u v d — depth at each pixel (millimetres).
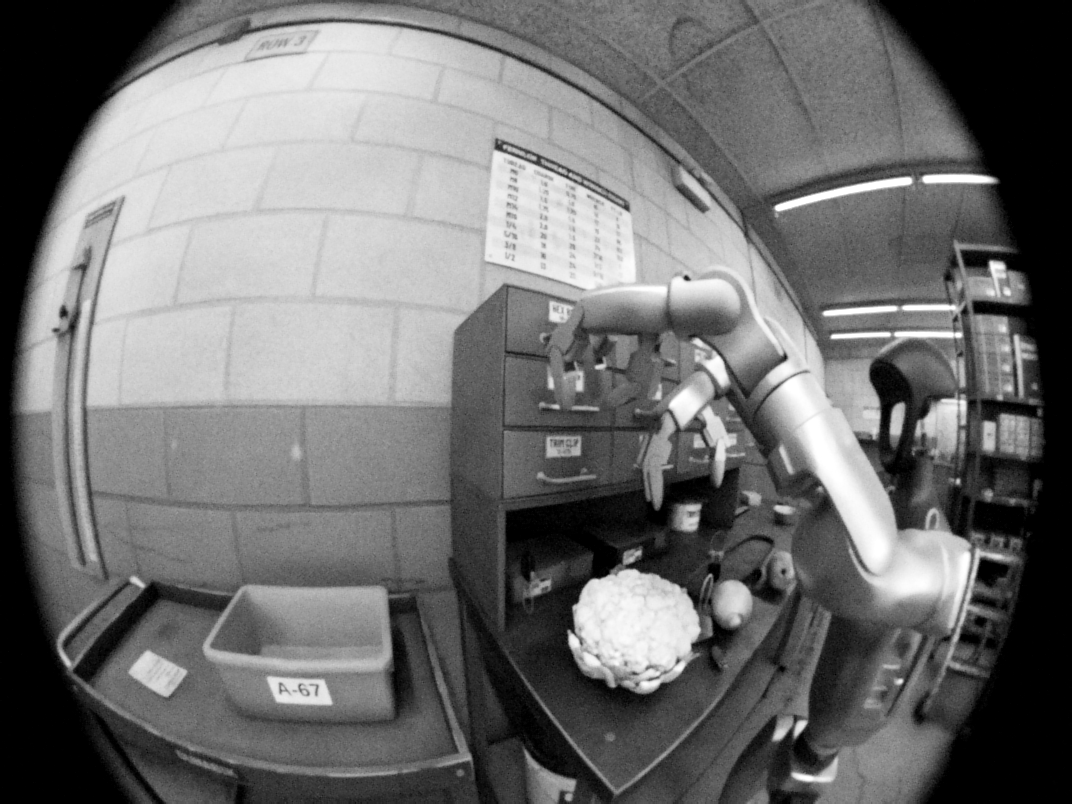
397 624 538
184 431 368
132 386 263
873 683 104
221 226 364
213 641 201
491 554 452
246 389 454
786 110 622
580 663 293
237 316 426
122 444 245
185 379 364
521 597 520
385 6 402
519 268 746
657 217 1035
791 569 426
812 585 116
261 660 220
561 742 250
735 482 839
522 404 431
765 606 415
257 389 468
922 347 116
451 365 682
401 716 319
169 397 339
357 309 569
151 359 297
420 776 214
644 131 992
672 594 337
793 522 780
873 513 86
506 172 706
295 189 451
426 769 217
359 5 351
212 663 239
